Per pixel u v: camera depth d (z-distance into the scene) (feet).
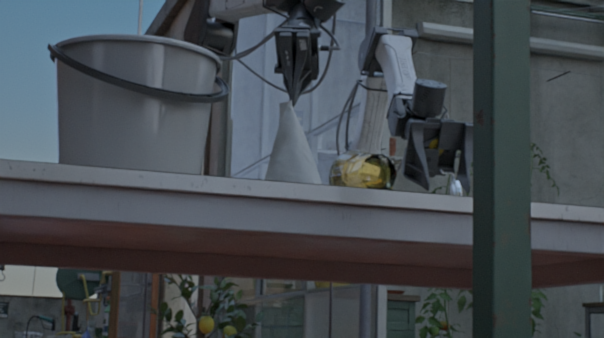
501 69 3.891
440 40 19.560
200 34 6.761
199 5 6.809
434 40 19.593
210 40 6.819
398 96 6.492
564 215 4.873
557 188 18.858
